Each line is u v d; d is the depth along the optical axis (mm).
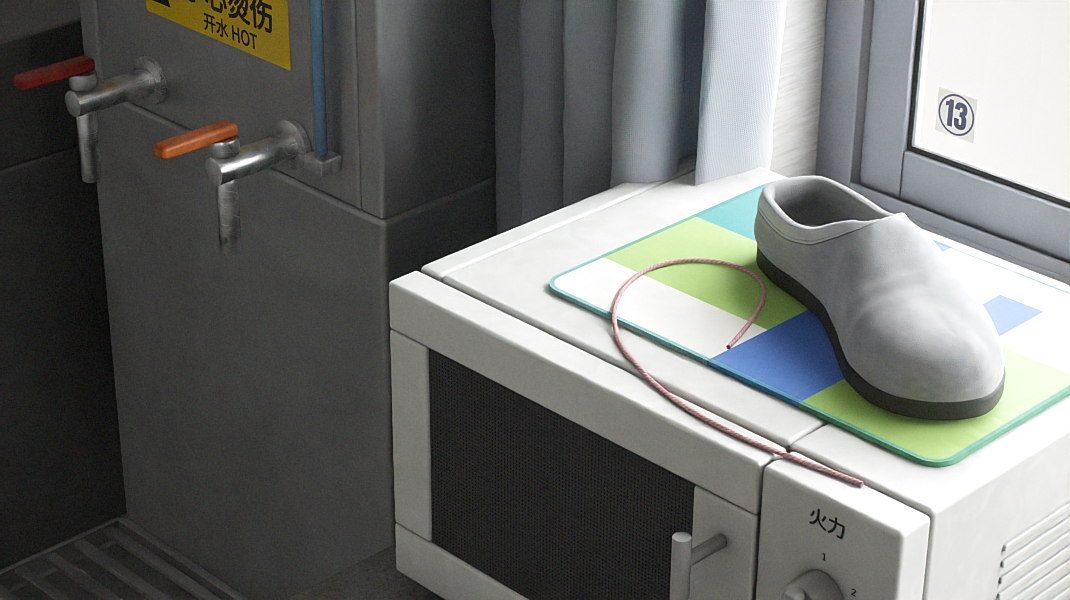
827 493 1338
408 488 1648
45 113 2198
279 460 2061
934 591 1351
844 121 1982
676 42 1690
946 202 1941
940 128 1930
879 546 1315
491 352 1523
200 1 1914
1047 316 1528
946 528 1335
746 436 1390
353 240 1866
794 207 1608
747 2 1680
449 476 1610
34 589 2244
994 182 1900
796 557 1370
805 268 1522
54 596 2192
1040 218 1874
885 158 1973
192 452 2172
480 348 1531
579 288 1562
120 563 2286
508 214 1897
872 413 1411
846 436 1393
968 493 1340
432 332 1565
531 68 1776
